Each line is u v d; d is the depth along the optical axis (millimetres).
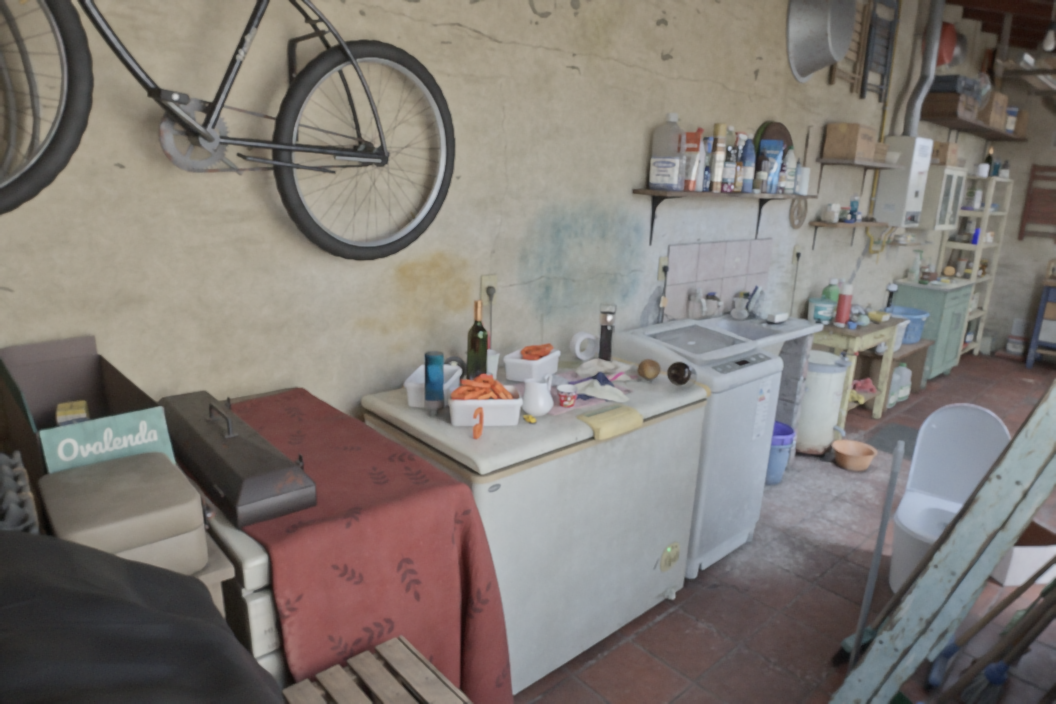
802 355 3723
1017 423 4824
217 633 745
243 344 2021
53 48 1532
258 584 1219
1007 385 5780
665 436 2333
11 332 1608
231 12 1781
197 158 1813
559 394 2148
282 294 2069
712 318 3719
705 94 3275
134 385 1510
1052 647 2408
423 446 1956
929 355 5483
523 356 2375
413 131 2245
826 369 3900
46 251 1621
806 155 4074
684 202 3355
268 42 1865
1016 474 1475
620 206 3037
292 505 1364
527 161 2610
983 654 2199
